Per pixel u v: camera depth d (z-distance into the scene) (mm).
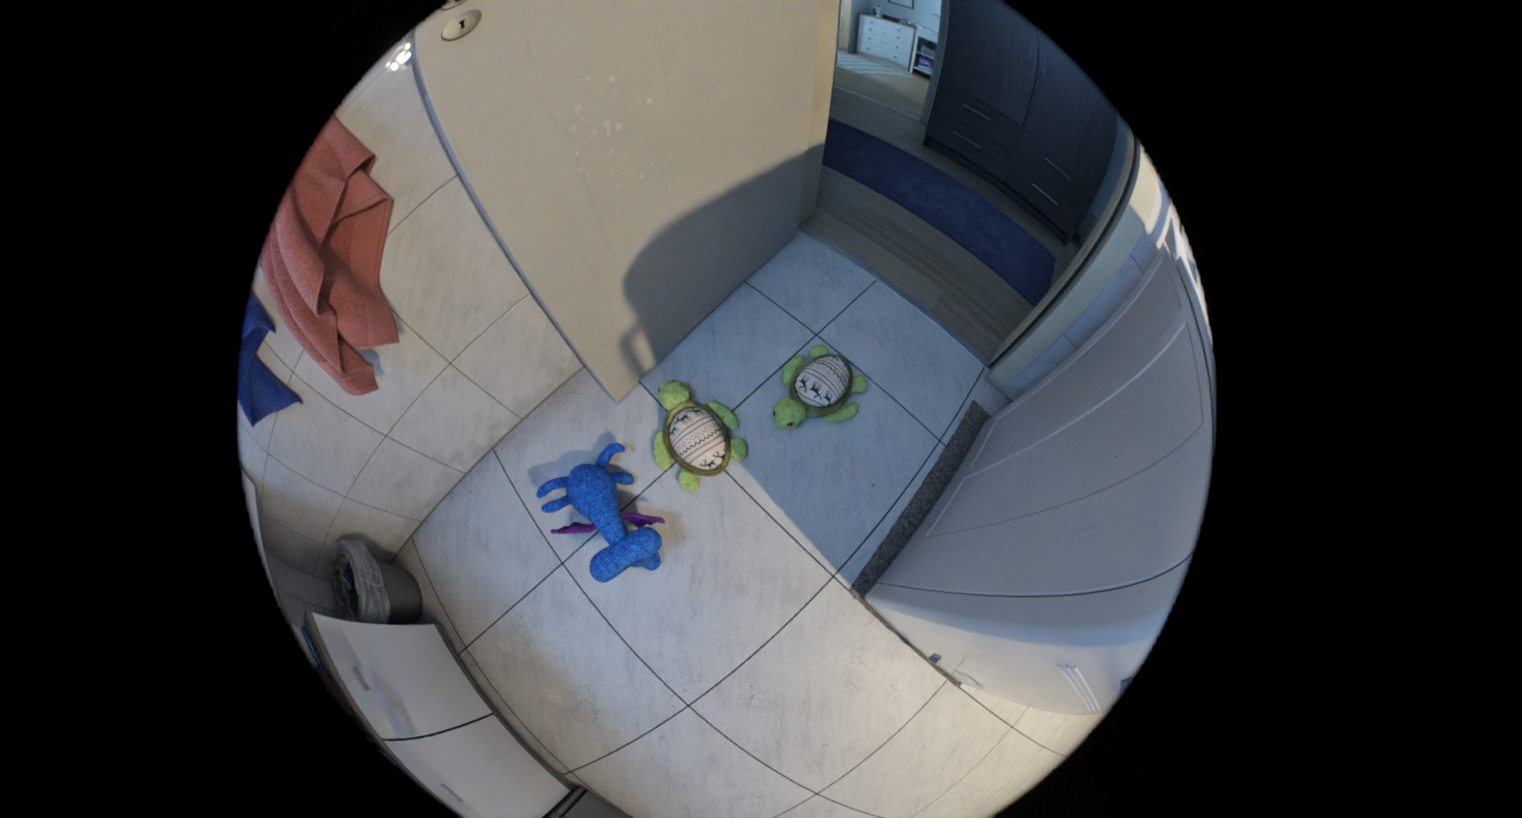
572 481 744
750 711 600
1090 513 222
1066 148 770
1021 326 773
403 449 613
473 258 513
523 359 783
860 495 800
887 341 972
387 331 378
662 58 356
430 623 654
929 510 767
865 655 641
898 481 807
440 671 495
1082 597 157
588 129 377
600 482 744
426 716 309
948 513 652
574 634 681
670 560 757
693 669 650
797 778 500
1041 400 551
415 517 752
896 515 774
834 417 858
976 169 1441
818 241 1153
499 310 640
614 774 505
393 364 488
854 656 643
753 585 728
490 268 558
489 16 112
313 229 150
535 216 415
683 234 708
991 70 771
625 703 609
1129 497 162
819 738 554
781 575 735
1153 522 103
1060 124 679
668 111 451
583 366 973
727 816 438
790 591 719
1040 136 874
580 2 183
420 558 739
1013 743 391
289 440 271
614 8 225
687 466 816
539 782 390
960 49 795
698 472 810
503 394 800
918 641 550
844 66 2533
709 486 826
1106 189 841
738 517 793
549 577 739
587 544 774
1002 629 242
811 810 433
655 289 756
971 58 800
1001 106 935
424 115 238
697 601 717
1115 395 273
